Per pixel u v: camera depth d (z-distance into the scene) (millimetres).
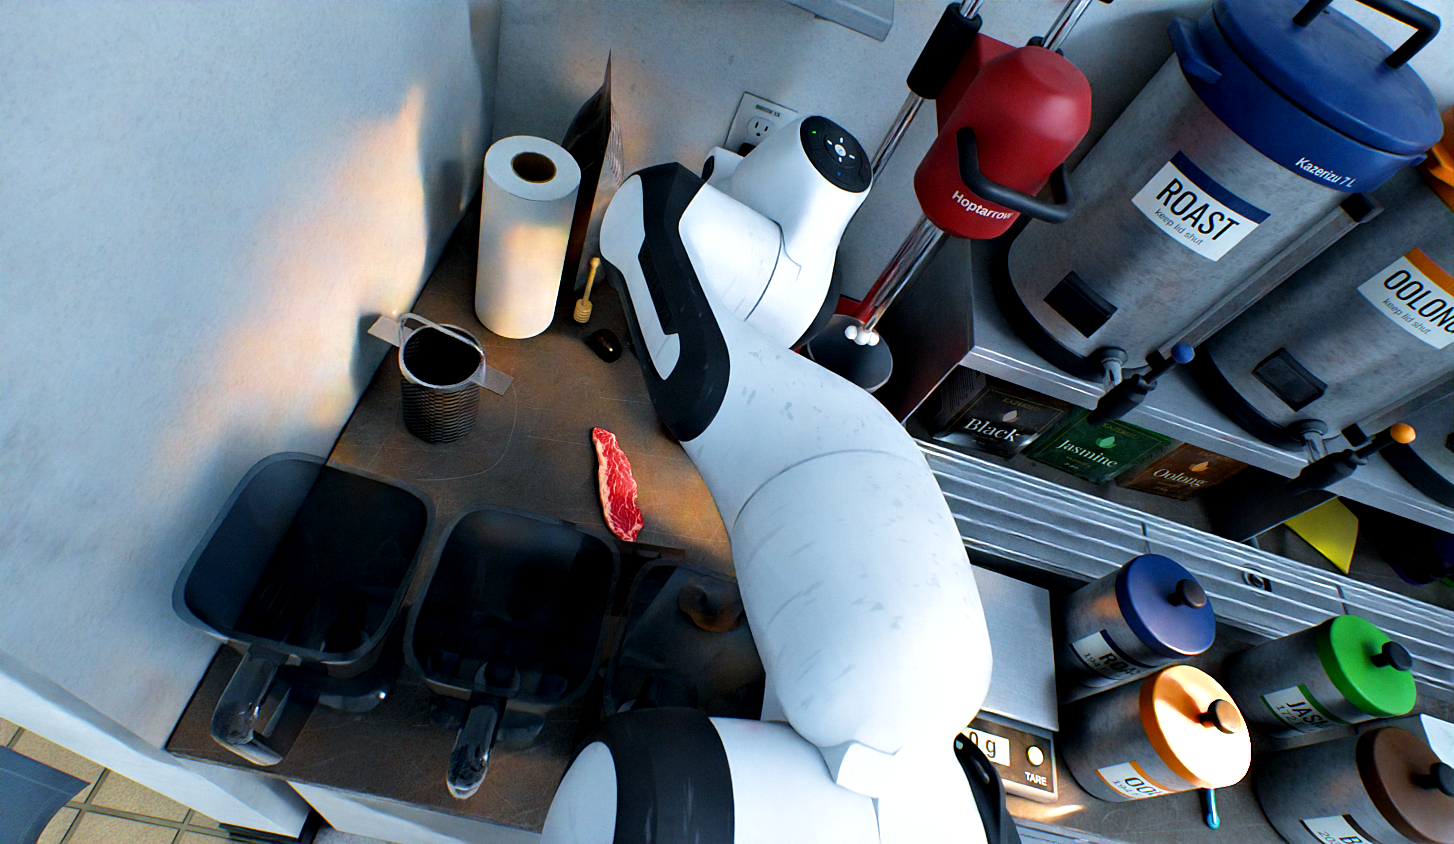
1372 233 779
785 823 277
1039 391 905
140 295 408
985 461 1023
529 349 933
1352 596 1147
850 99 918
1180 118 694
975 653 301
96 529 435
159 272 417
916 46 856
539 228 790
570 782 291
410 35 654
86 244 357
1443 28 766
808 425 372
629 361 971
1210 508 1162
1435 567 1171
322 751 646
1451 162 712
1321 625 906
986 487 999
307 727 652
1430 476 960
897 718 292
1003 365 879
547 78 955
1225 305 780
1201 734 746
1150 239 745
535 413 888
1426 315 760
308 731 651
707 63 908
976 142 572
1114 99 871
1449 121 738
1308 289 835
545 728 710
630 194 528
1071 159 937
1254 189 673
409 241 829
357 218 667
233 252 485
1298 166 645
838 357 899
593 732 308
